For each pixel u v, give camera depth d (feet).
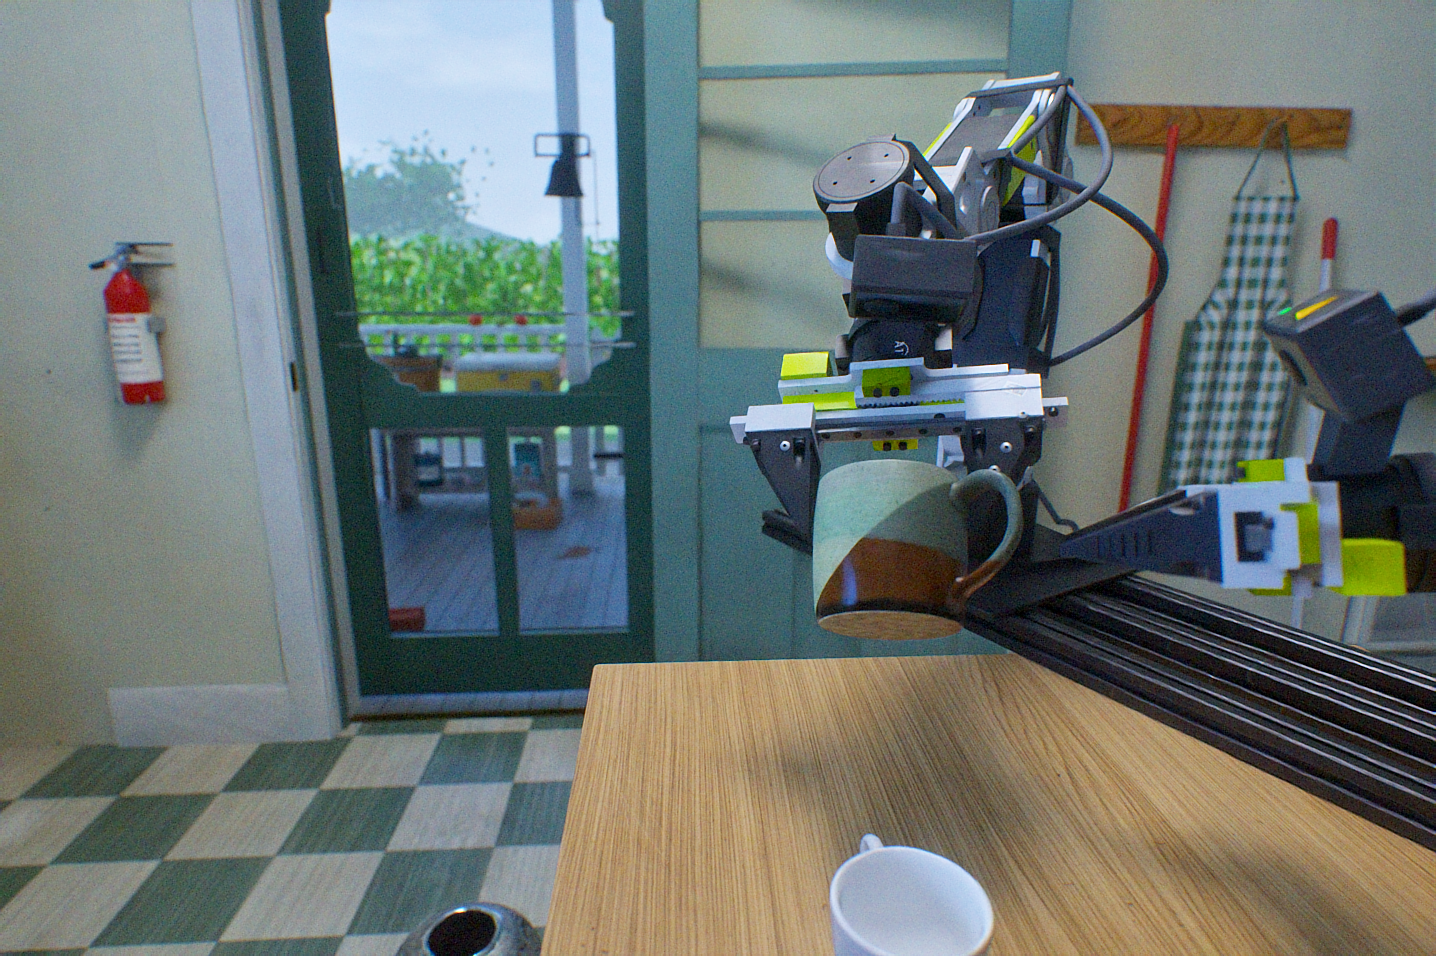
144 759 6.848
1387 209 6.621
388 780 6.589
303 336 6.621
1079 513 7.111
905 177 1.600
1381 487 1.153
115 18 5.701
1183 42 6.200
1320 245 6.659
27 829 5.998
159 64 5.789
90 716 6.982
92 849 5.798
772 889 1.453
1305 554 1.065
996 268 2.559
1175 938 1.352
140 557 6.666
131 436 6.420
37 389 6.285
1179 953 1.323
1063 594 2.479
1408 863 1.526
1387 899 1.438
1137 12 6.126
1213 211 6.533
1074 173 6.389
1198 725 1.911
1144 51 6.198
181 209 6.034
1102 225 6.504
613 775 1.774
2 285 6.084
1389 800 1.620
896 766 1.812
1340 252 6.684
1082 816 1.651
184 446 6.466
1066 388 6.821
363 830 6.008
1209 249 6.608
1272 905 1.423
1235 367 6.687
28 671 6.846
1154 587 2.581
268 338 6.246
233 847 5.826
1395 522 1.128
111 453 6.443
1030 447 1.533
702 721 1.986
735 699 2.087
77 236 6.034
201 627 6.848
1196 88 6.290
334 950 4.960
